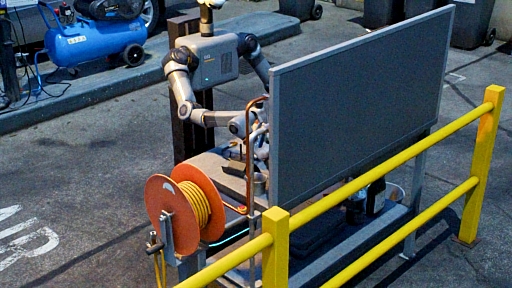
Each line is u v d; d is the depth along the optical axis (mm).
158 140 4666
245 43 2957
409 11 6875
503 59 6251
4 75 4840
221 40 2846
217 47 2836
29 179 4149
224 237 3189
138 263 3311
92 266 3294
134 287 3135
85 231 3589
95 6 5270
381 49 2387
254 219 2257
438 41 2697
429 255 3351
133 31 5644
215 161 2565
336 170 2447
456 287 3115
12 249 3444
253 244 1999
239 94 5496
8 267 3301
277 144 2110
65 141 4666
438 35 2678
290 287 2673
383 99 2526
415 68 2631
